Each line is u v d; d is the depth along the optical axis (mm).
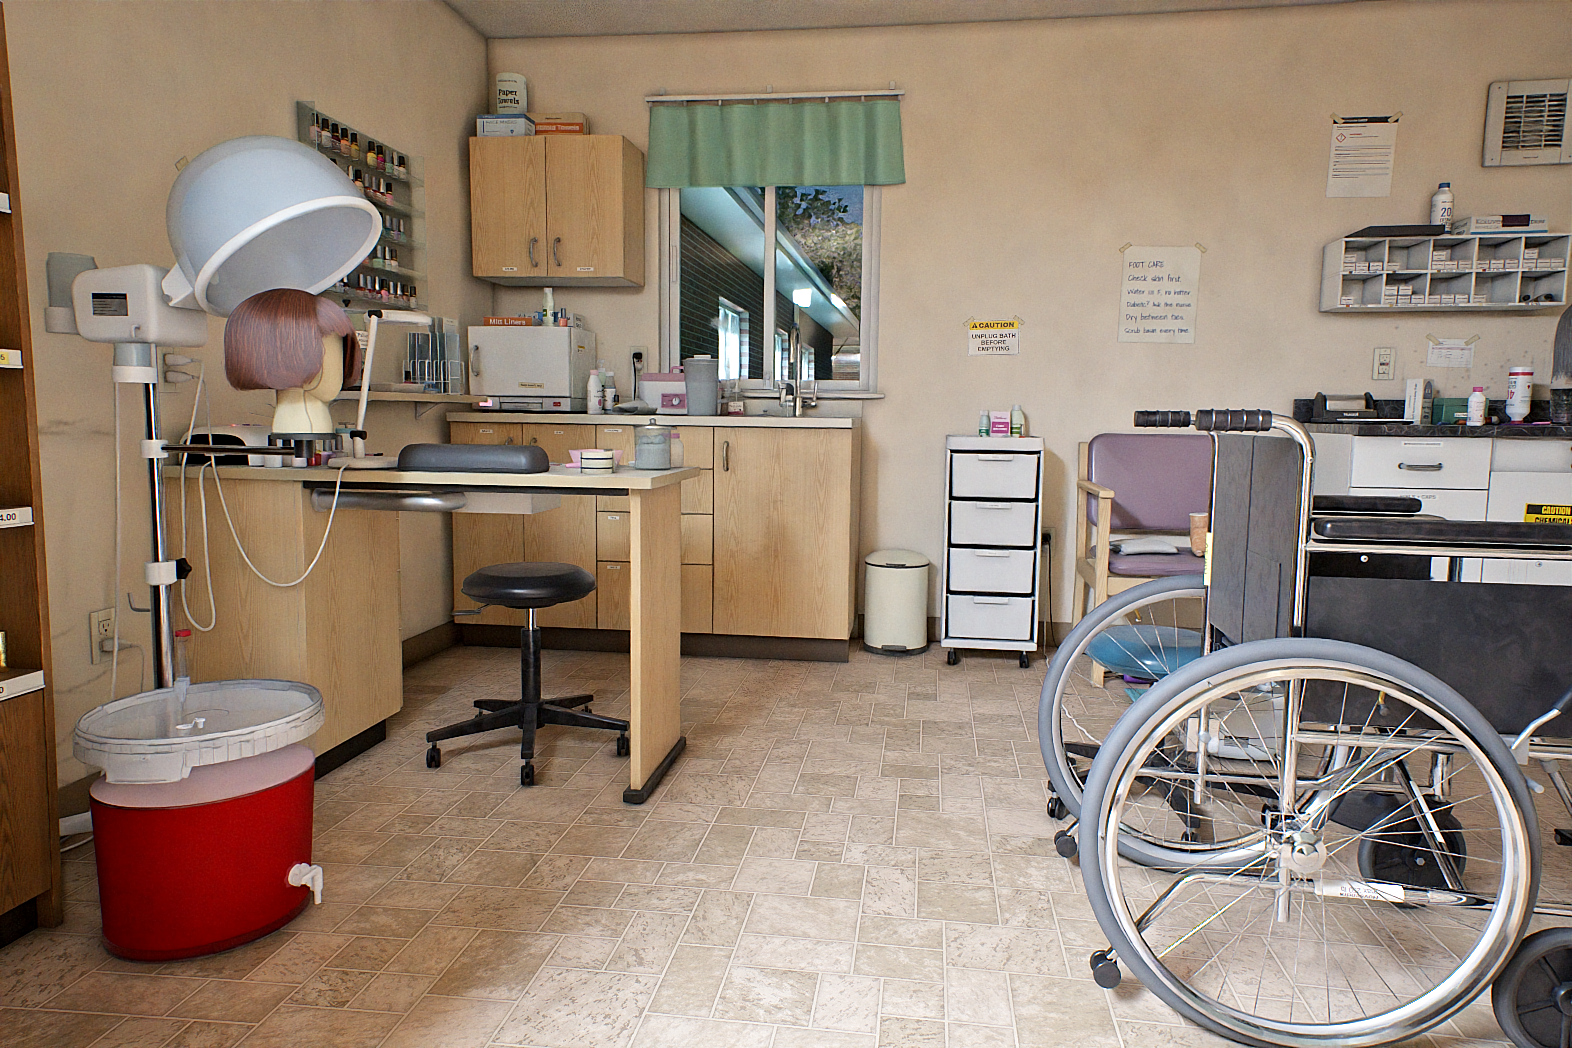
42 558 1769
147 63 2395
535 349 3847
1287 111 3763
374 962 1706
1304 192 3781
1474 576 3297
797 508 3644
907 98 3934
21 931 1795
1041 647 4044
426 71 3651
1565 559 1440
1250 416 1469
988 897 1951
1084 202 3885
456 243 3896
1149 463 3846
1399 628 1482
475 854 2111
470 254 4013
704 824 2271
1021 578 3634
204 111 2574
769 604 3693
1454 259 3700
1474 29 3661
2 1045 1502
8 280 1714
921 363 4024
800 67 3976
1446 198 3637
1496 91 3647
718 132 4029
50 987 1644
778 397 4113
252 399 2764
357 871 2034
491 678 3473
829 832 2237
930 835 2229
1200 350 3881
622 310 4164
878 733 2928
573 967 1692
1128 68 3819
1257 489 1675
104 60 2277
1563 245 3555
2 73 1685
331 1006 1584
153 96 2413
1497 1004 1491
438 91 3739
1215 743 1981
